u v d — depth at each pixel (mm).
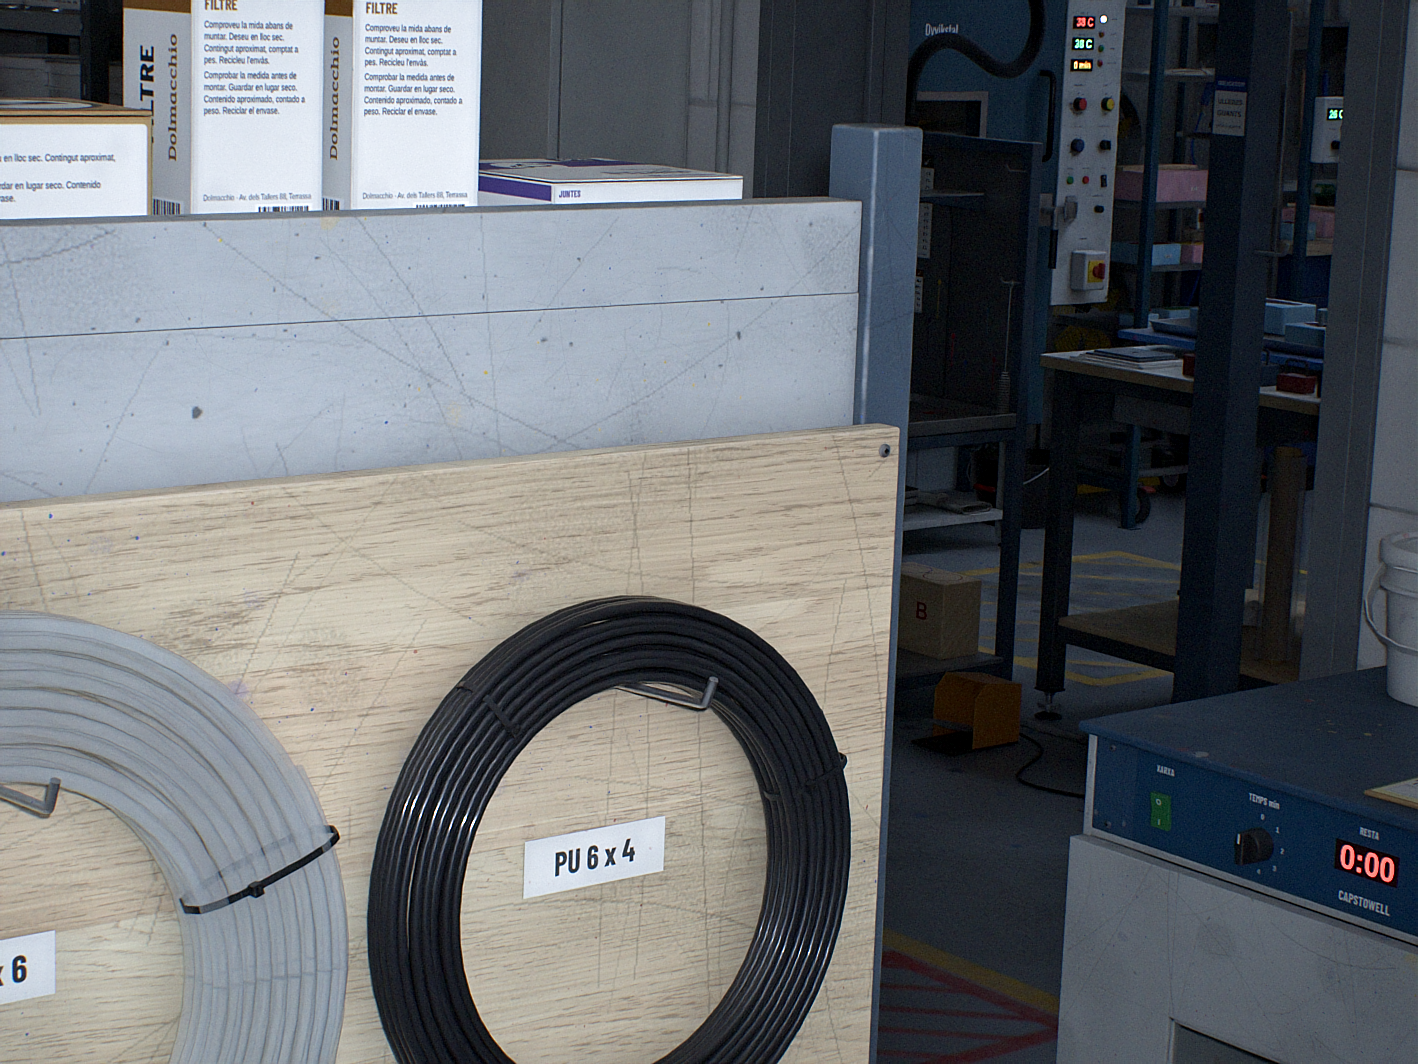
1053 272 9406
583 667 1489
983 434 7336
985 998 5411
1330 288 3603
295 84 1525
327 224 1427
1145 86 10551
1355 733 3089
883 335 1651
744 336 1600
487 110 4500
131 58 1539
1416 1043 2784
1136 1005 3059
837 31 4370
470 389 1495
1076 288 9440
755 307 1601
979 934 5766
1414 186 3509
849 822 1611
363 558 1435
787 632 1613
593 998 1571
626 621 1503
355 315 1445
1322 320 7116
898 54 4452
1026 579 9119
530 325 1511
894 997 5398
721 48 4432
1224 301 6312
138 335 1374
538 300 1511
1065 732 7080
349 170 1548
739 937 1629
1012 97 9167
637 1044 1596
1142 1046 3058
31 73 5269
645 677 1513
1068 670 7959
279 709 1419
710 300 1581
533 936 1539
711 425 1596
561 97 4391
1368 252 3554
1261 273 6327
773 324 1611
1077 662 8055
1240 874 2962
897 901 5950
